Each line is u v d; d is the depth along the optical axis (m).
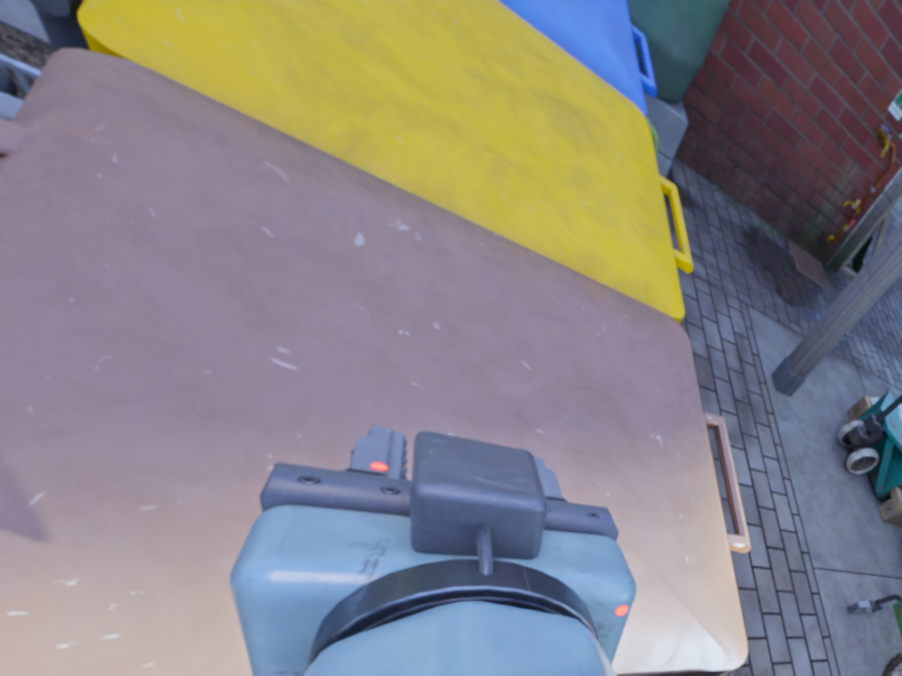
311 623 0.109
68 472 0.222
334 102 0.400
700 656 0.420
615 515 0.401
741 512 0.545
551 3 0.687
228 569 0.244
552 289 0.461
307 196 0.345
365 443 0.161
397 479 0.143
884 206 3.223
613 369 0.467
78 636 0.211
